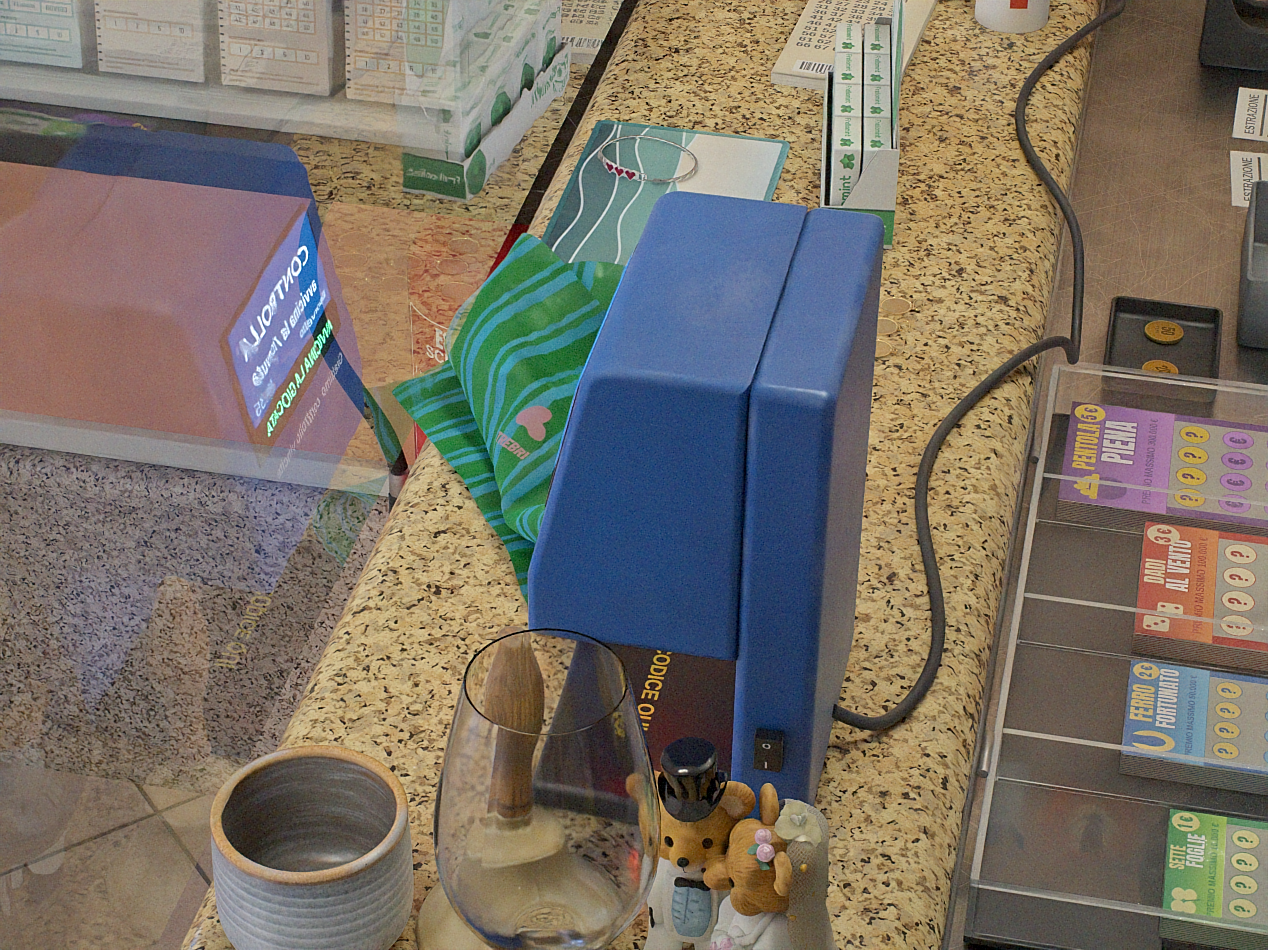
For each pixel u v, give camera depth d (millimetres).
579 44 2116
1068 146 1739
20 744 2854
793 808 1056
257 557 2636
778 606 1118
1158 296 1764
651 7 1874
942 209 1653
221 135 1990
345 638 1314
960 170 1692
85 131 1992
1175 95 1991
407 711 1268
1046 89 1782
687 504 1098
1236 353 1710
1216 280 1782
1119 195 1871
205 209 2439
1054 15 1870
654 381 1068
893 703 1277
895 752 1249
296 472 2570
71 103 2019
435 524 1387
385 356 2490
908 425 1464
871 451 1444
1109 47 2053
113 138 1984
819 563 1103
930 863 1196
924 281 1585
